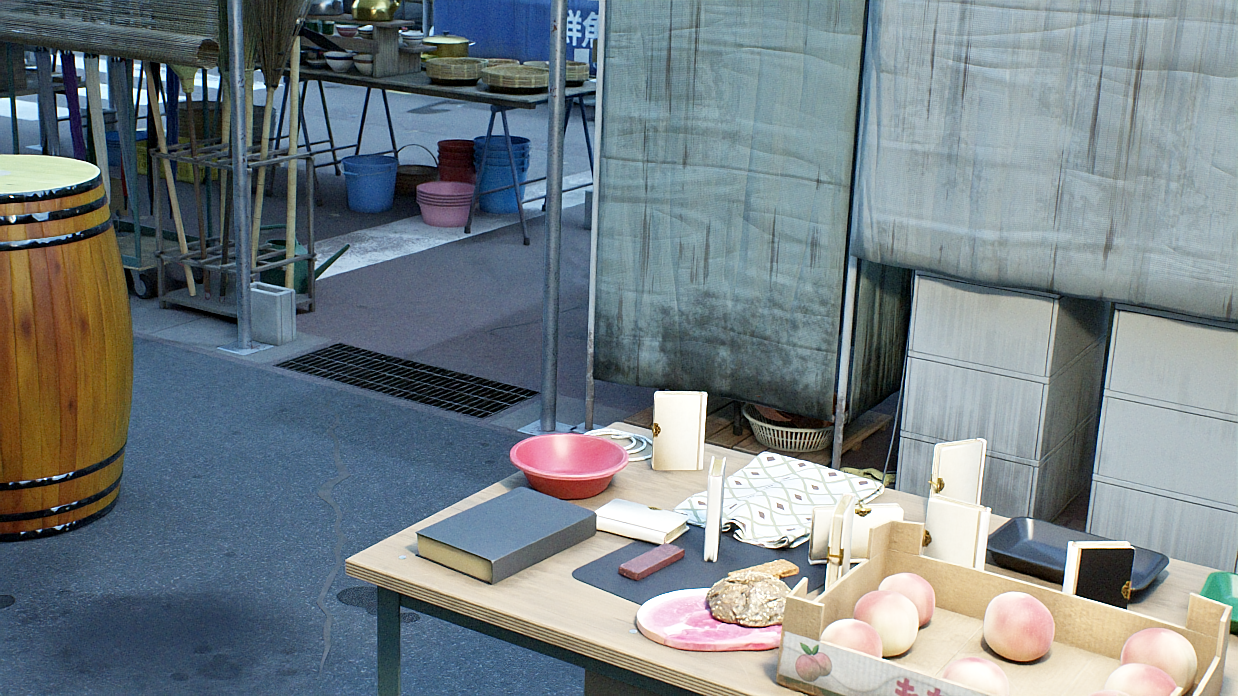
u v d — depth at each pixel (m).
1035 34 3.834
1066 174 3.880
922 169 4.071
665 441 2.531
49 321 3.924
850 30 4.246
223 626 3.688
